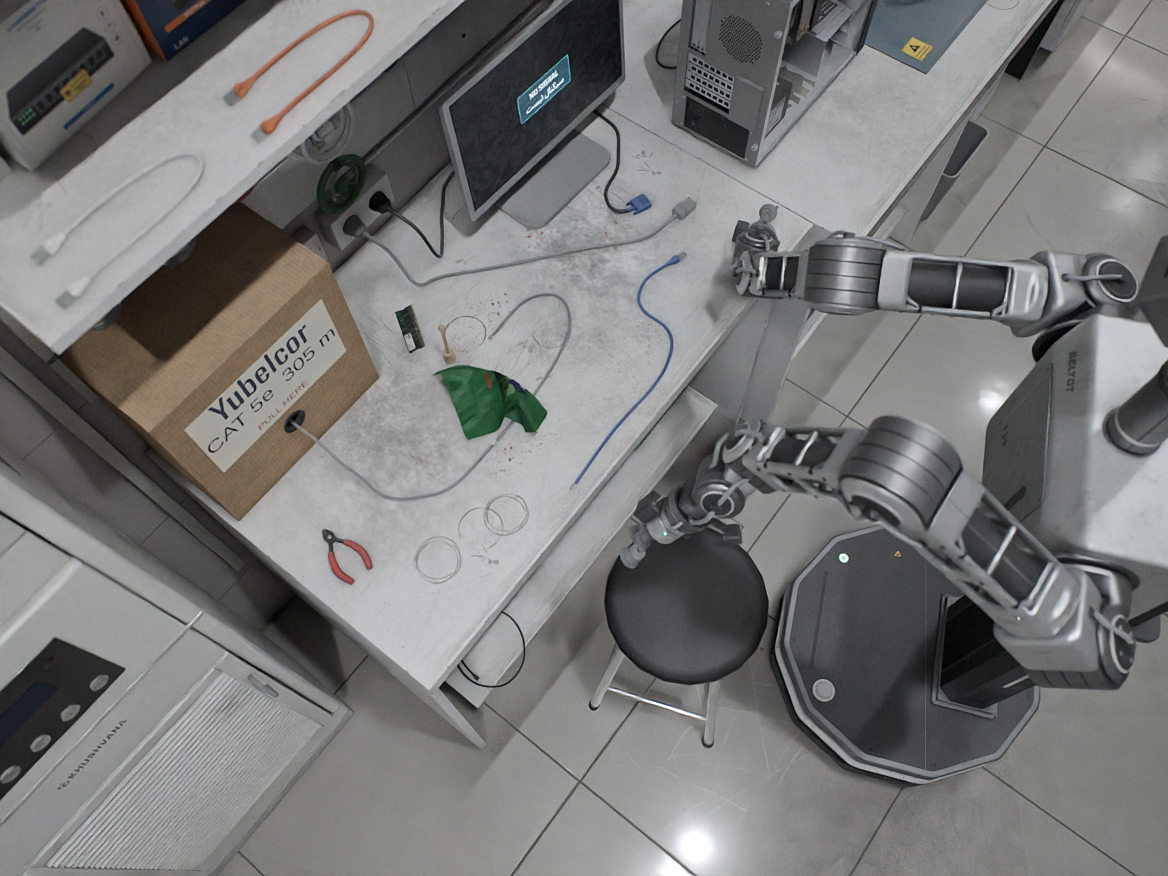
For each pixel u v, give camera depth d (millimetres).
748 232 1549
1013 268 1229
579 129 1883
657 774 2192
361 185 1580
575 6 1561
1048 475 1130
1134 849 2100
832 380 2622
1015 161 2934
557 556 2277
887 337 2677
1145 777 2163
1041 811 2137
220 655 1525
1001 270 1255
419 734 2243
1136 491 1084
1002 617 1035
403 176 1761
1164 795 2146
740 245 1530
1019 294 1231
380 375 1653
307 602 2269
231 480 1456
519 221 1781
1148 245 2788
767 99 1658
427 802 2178
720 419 2579
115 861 1644
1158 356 1158
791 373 2635
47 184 1011
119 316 1313
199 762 1694
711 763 2199
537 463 1574
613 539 2440
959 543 947
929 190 2590
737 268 1481
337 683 2300
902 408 2579
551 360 1657
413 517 1538
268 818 2172
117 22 1019
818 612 2082
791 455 1087
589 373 1644
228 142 1030
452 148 1519
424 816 2165
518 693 2279
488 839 2141
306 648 2338
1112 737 2202
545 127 1690
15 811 1288
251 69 1076
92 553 1112
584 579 2396
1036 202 2865
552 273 1736
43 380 1336
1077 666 1038
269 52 1087
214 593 2064
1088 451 1109
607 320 1690
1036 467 1164
